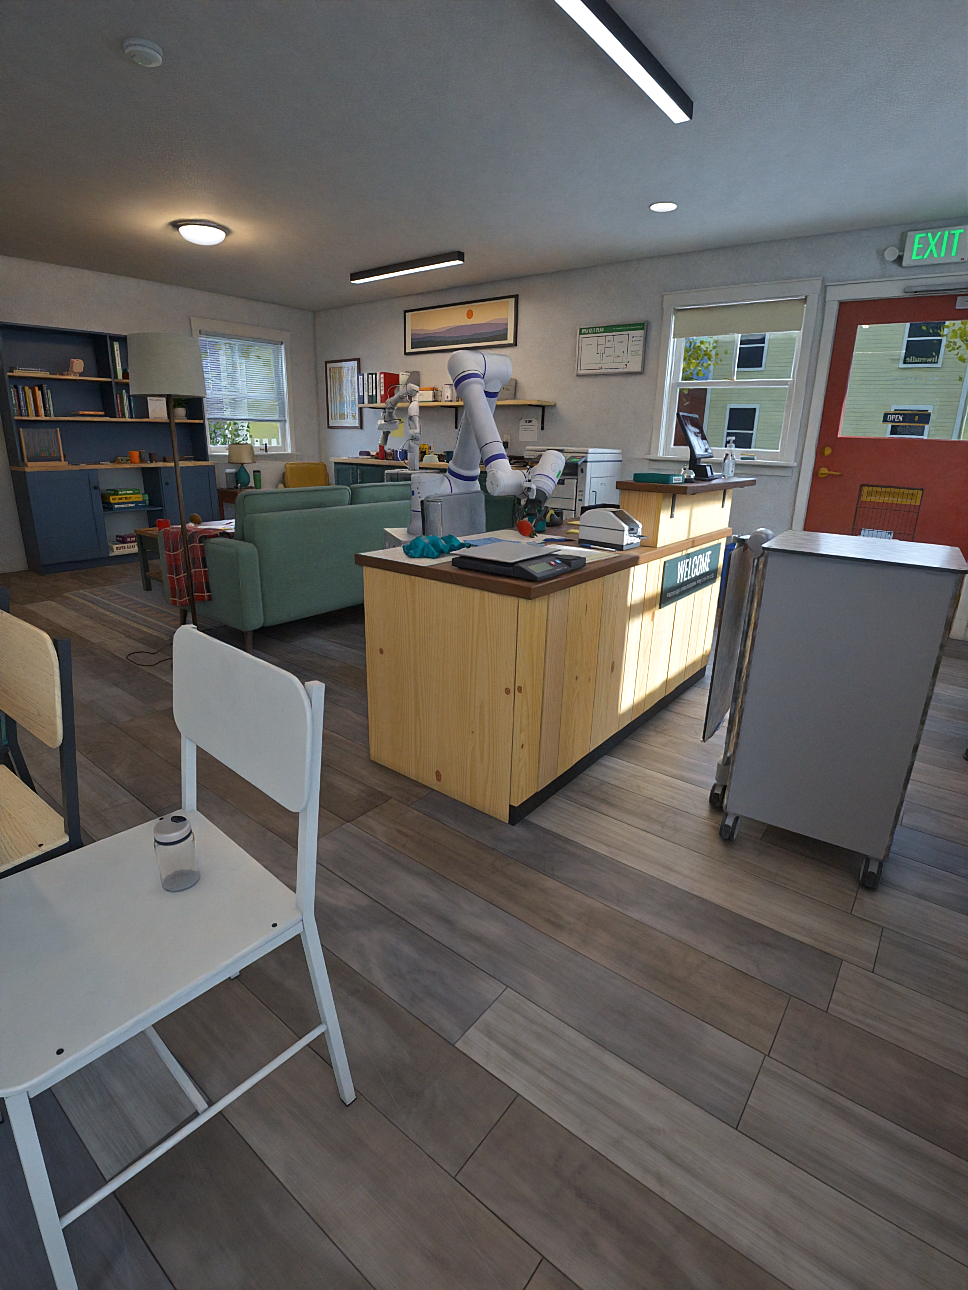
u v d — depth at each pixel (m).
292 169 3.106
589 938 1.463
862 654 1.530
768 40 1.964
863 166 2.846
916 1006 1.279
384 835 1.829
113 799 1.962
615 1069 1.147
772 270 4.041
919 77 2.104
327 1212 0.910
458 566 1.830
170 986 0.776
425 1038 1.203
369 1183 0.952
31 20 1.893
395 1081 1.117
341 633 3.680
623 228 3.896
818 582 1.548
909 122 2.417
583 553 2.114
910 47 1.941
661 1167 0.982
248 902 0.926
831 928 1.499
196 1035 1.189
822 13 1.812
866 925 1.508
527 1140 1.022
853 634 1.531
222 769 2.162
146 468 5.653
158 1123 1.025
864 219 3.525
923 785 2.153
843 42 1.945
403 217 3.802
